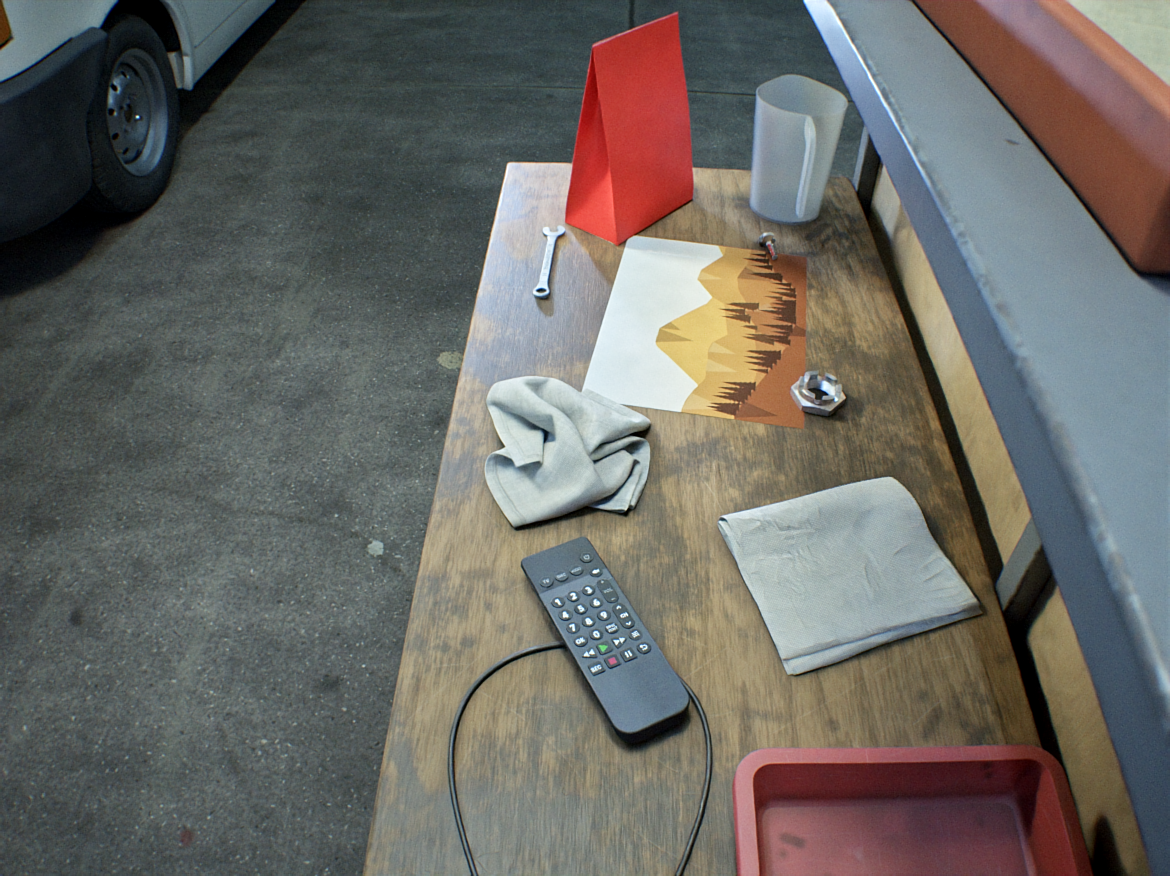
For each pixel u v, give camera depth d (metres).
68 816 1.404
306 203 2.874
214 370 2.262
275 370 2.266
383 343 2.352
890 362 0.915
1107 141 0.217
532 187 1.152
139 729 1.538
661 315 0.959
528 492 0.769
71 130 2.232
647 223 1.081
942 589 0.704
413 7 4.318
